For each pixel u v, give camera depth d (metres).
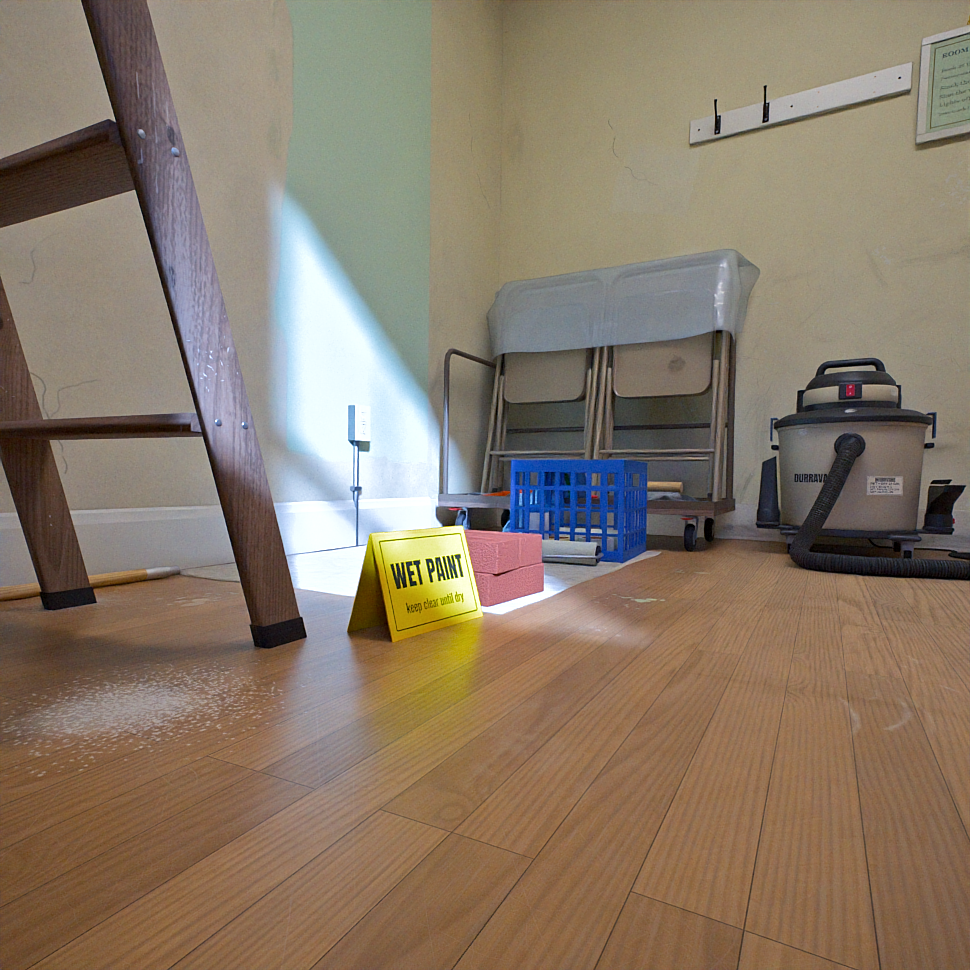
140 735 0.560
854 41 2.350
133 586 1.291
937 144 2.236
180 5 1.529
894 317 2.290
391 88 2.242
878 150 2.314
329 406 1.986
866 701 0.674
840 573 1.616
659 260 2.670
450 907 0.341
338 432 2.024
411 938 0.319
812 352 2.408
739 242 2.525
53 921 0.333
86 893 0.354
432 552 0.987
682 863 0.383
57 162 0.745
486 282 2.908
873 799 0.468
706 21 2.585
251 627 0.840
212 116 1.604
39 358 1.264
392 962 0.304
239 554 0.812
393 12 2.248
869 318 2.324
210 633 0.914
